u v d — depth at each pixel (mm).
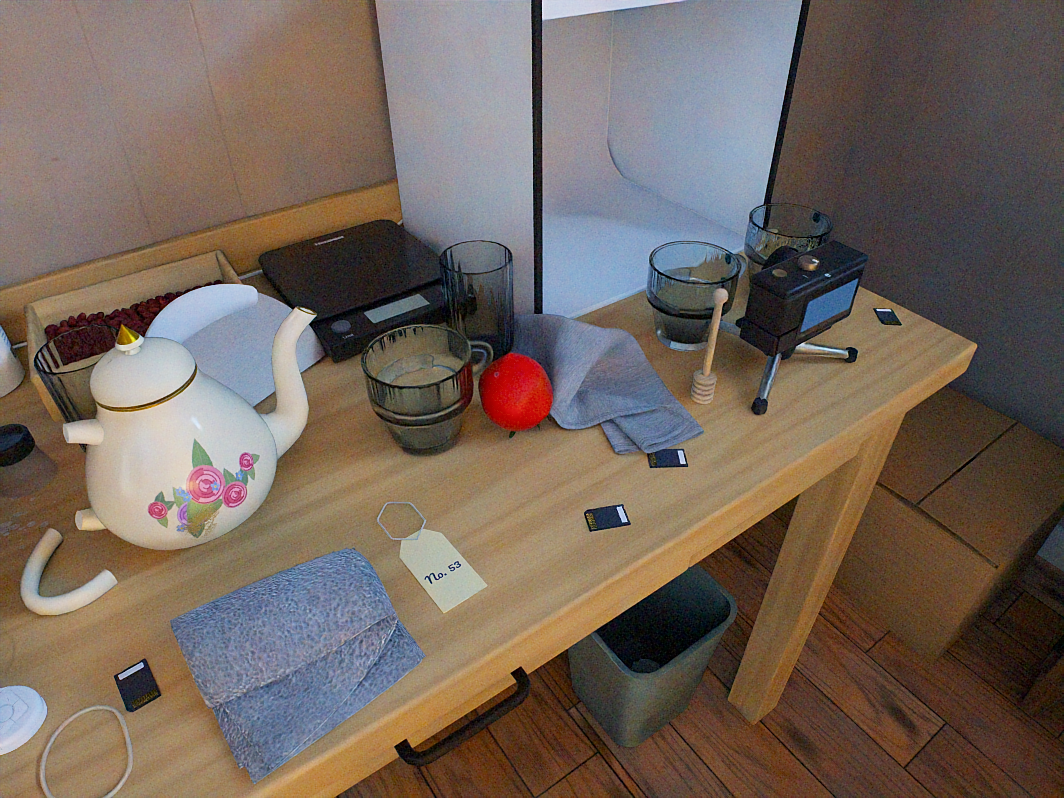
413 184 820
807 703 1172
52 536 486
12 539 499
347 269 751
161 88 676
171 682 413
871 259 1501
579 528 506
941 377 665
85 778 367
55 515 518
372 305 702
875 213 1452
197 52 678
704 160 874
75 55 620
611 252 830
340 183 840
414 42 691
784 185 1373
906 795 1047
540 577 473
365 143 832
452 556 486
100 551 491
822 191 1464
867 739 1119
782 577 939
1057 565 1377
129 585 468
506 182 646
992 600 1278
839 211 1523
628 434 574
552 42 873
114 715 396
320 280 734
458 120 676
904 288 1461
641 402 601
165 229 749
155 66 663
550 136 948
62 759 375
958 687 1184
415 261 764
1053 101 1103
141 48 648
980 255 1301
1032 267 1230
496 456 566
